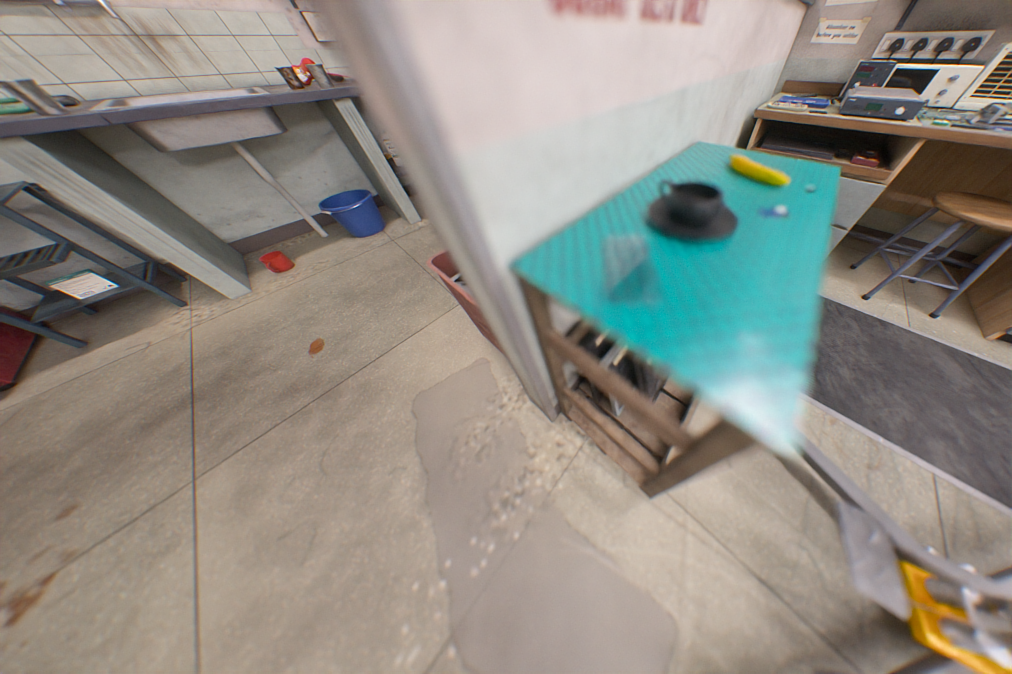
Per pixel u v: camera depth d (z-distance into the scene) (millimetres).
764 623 569
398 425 875
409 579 623
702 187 445
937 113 1001
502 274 383
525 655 544
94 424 891
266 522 701
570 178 412
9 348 1036
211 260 1240
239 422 889
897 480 749
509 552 653
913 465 774
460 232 311
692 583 612
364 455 813
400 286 1378
